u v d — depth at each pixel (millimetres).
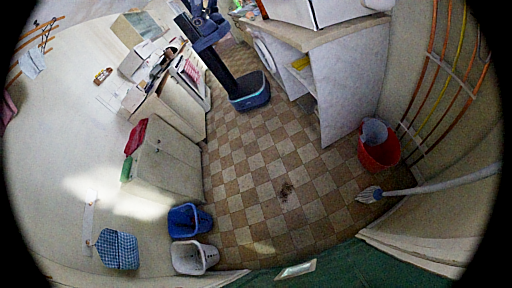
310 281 351
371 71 604
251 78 1653
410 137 598
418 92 416
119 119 1065
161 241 887
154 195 971
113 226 578
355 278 216
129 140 1052
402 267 106
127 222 711
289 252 796
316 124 1253
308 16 390
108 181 729
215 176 1447
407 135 627
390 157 707
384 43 465
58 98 383
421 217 222
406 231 239
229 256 933
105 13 838
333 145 1082
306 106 1404
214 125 1896
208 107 2066
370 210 696
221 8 2575
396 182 676
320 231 794
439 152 338
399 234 264
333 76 584
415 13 181
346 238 680
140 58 1216
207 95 2056
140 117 1202
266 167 1257
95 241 370
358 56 517
